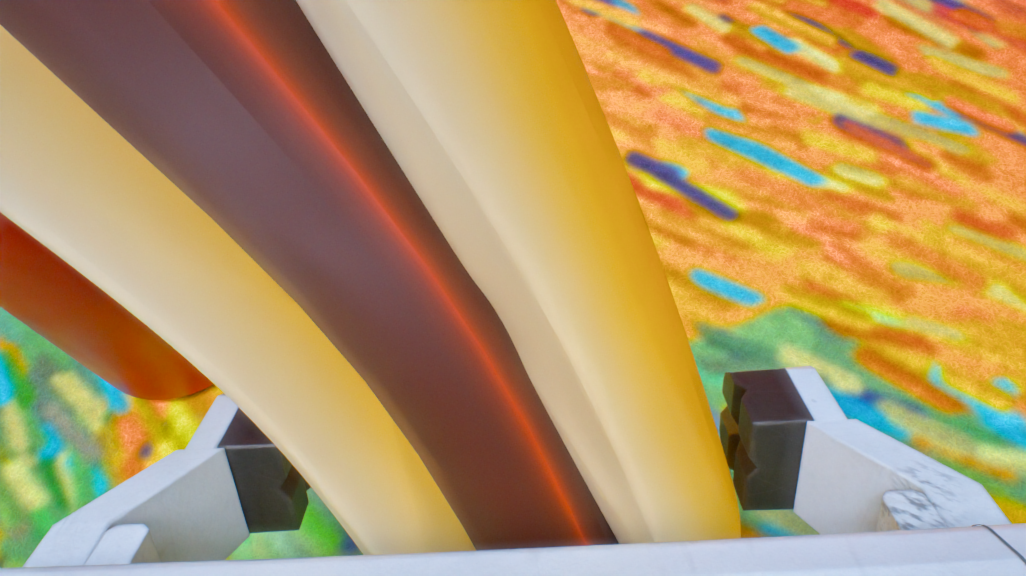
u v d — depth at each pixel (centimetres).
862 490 10.8
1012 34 25.4
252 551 19.1
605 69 26.3
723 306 21.3
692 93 25.4
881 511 9.8
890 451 10.6
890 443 10.8
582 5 28.1
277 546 19.1
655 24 27.2
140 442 20.9
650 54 26.5
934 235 21.8
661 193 23.5
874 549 8.0
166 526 10.8
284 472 11.8
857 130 24.0
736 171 23.6
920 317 20.6
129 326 17.9
